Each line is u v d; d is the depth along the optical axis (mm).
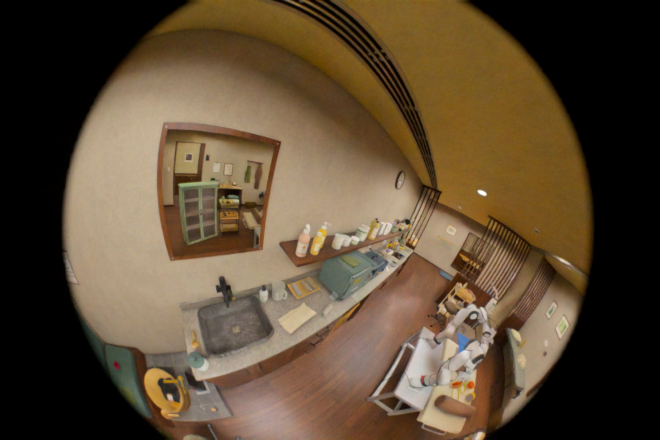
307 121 630
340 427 441
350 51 302
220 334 545
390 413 535
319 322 906
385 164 1335
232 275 755
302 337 758
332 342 1453
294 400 684
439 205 4579
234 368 417
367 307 2174
